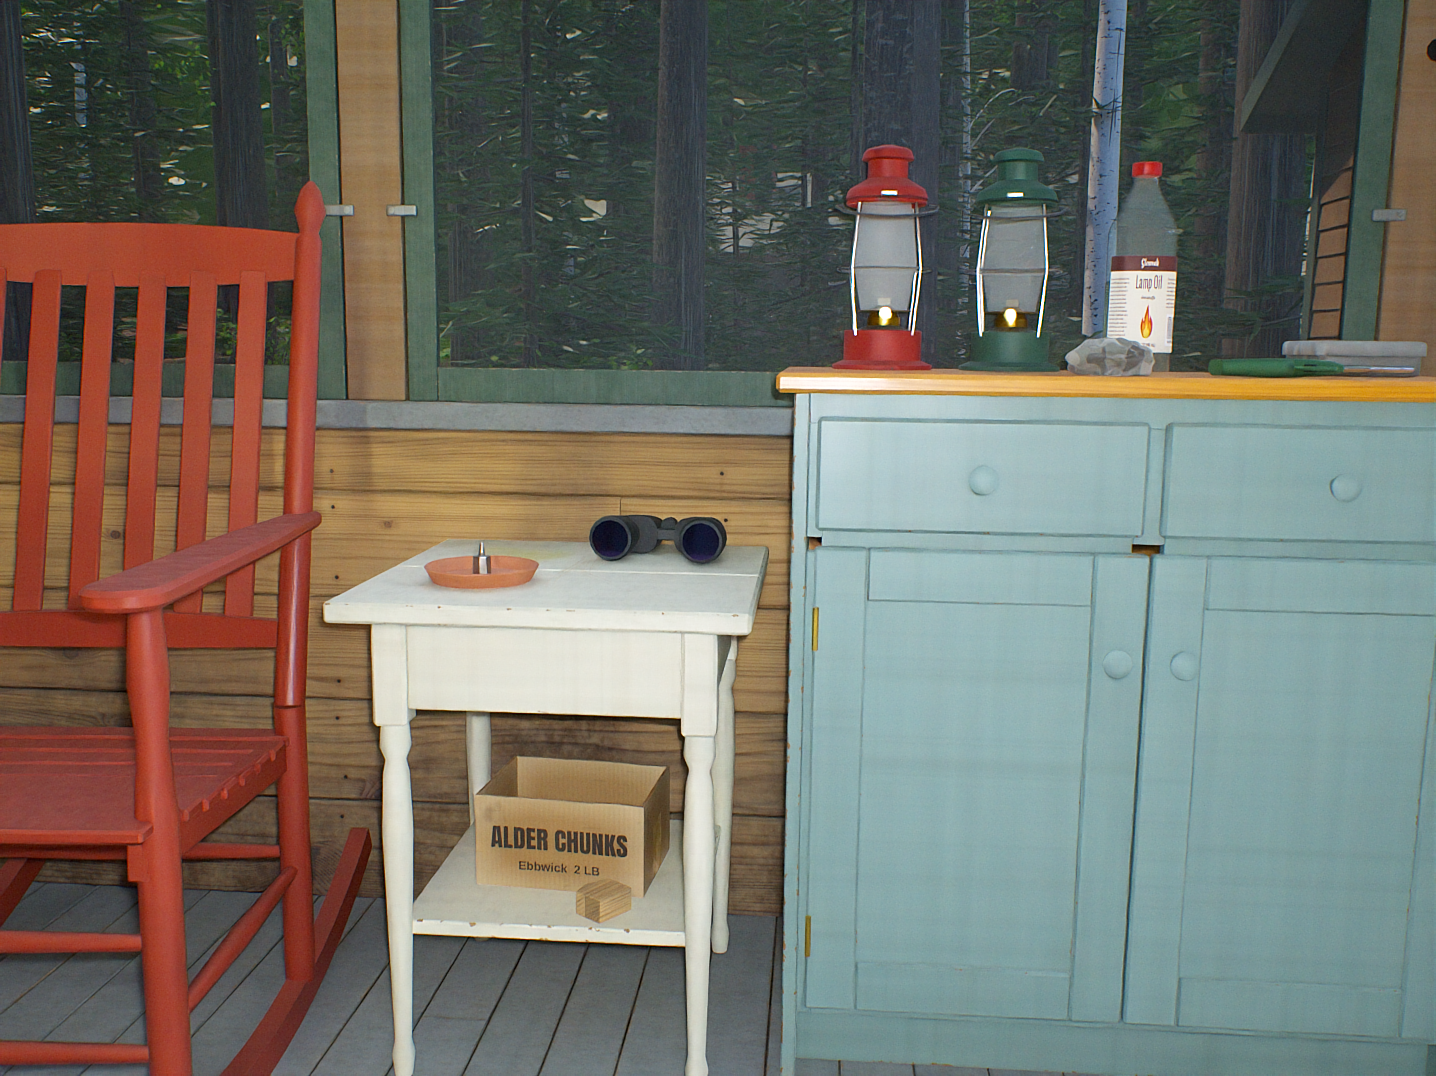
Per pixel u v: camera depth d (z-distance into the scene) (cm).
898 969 149.3
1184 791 143.4
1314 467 137.0
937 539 143.4
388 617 140.4
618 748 196.1
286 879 161.4
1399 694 140.6
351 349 190.4
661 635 143.1
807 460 143.2
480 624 139.7
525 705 145.6
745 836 196.6
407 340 191.0
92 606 112.4
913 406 141.4
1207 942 146.6
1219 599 139.9
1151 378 136.1
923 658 144.2
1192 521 138.9
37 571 166.6
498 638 144.7
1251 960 146.5
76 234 170.1
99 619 165.8
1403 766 141.8
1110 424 138.2
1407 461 136.2
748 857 197.0
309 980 168.6
